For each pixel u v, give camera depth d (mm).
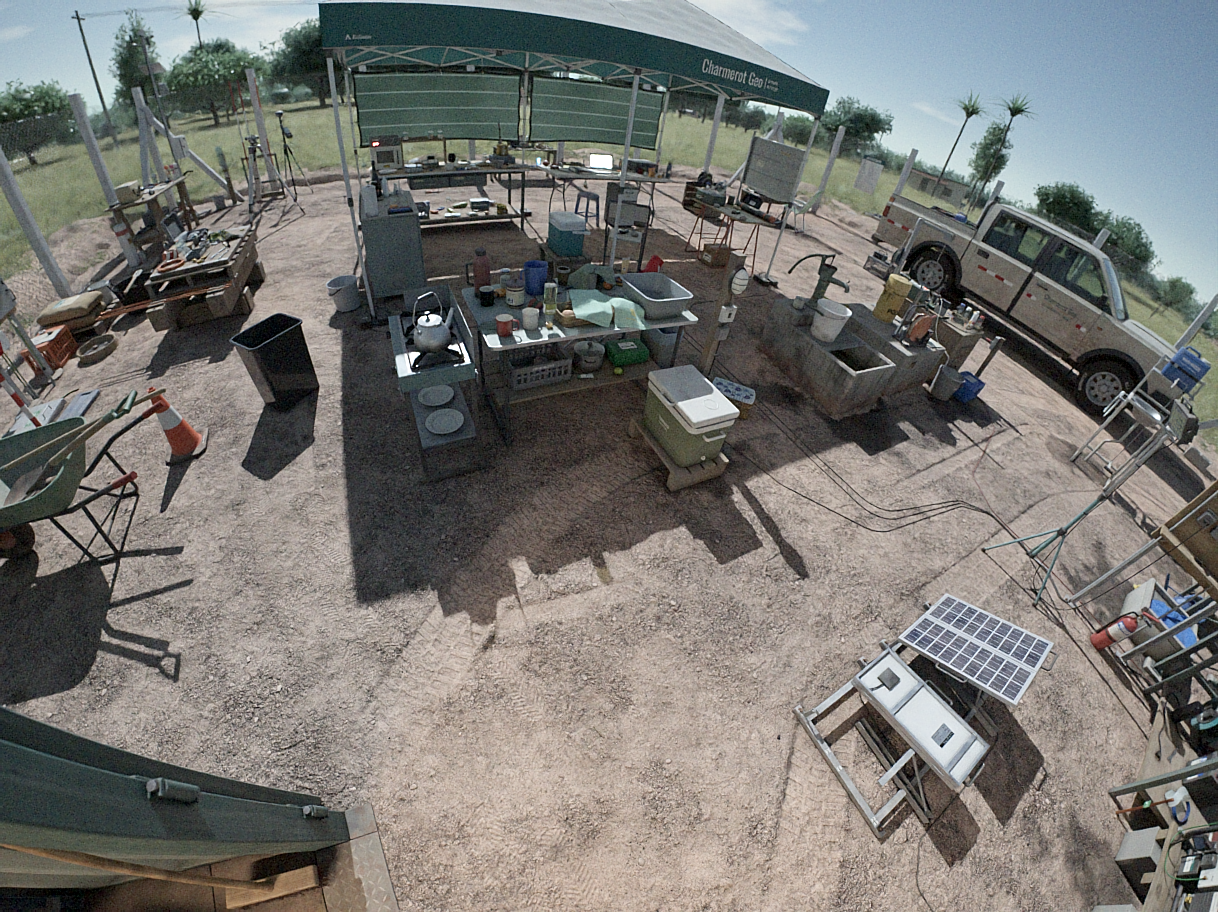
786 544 2196
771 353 3533
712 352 2475
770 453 2701
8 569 1322
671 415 2231
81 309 2578
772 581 2024
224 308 2793
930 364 3492
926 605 1972
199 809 551
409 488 2144
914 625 1744
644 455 2537
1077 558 2369
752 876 1146
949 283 5591
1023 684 1289
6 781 243
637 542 2098
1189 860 770
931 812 1288
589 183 8108
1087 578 2241
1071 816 1215
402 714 1401
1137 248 24912
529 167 7655
